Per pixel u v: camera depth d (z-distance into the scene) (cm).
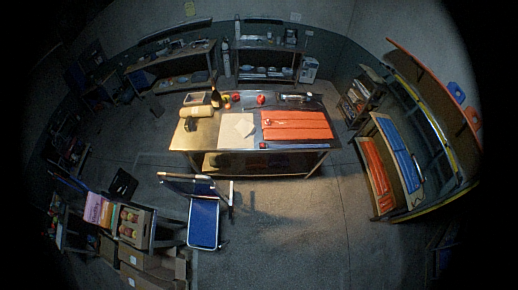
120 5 108.6
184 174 65.3
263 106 116.6
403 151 93.3
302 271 99.4
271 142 96.7
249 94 124.9
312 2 159.1
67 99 175.0
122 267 58.3
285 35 206.8
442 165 41.8
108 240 80.6
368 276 75.7
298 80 278.1
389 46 103.2
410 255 64.0
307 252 111.5
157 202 140.1
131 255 68.1
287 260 108.5
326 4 155.7
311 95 114.2
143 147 187.0
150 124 216.2
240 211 141.1
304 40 227.2
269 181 161.2
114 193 126.1
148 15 155.2
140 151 182.4
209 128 104.1
